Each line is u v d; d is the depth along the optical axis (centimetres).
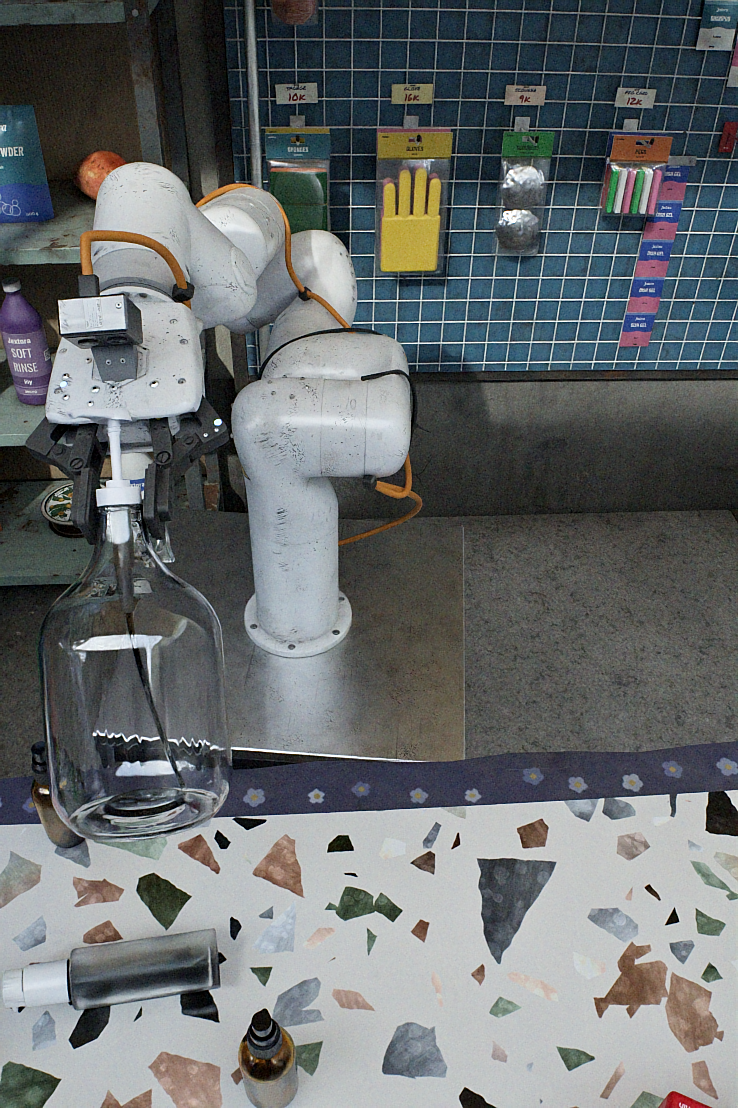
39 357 169.5
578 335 197.5
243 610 107.1
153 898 74.2
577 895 75.2
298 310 101.3
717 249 186.0
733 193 178.2
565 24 155.9
